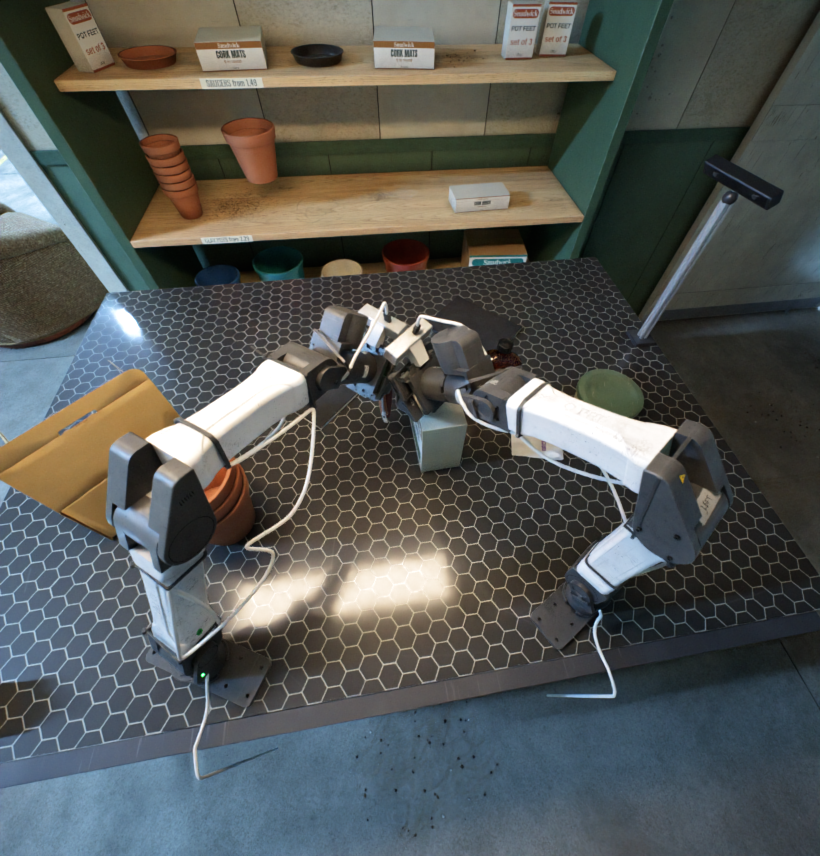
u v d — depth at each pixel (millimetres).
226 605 708
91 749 592
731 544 793
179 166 1205
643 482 384
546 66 1168
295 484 849
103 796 1170
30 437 570
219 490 612
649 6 1011
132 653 662
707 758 1251
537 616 699
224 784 1191
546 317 1185
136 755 590
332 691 638
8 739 595
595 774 1223
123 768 1207
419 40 1079
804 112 1577
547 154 1629
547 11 1149
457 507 826
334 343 574
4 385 2065
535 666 666
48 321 2161
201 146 1429
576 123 1398
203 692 633
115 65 1085
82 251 1662
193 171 1495
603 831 1150
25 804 1157
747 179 767
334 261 1642
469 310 1181
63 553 755
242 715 617
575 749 1256
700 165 1761
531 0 1249
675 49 1405
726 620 711
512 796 1190
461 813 1166
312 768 1217
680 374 2214
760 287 2342
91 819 1142
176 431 417
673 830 1154
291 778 1202
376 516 811
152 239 1264
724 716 1314
